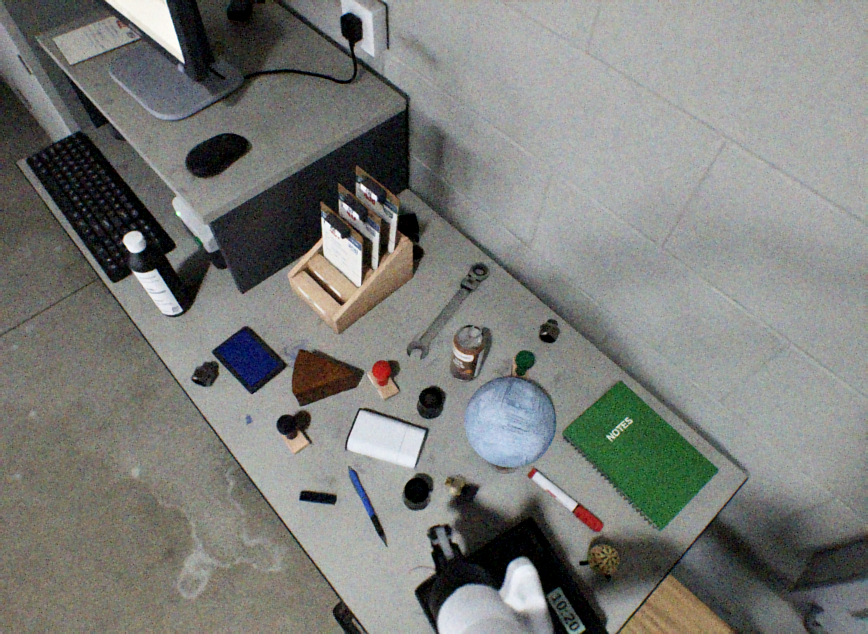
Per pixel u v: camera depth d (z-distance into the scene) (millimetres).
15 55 1577
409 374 1050
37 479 1858
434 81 999
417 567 885
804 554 980
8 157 2594
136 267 966
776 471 914
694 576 1343
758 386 837
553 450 980
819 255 646
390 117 1078
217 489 1847
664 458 962
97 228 1192
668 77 660
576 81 766
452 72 949
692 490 935
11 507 1812
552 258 1041
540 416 882
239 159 992
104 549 1752
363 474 957
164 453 1906
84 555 1743
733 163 662
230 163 987
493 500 937
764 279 721
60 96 1584
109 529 1782
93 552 1747
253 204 987
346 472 959
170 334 1089
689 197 738
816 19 515
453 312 1112
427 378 1046
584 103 778
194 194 951
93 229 1197
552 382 1044
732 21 571
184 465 1886
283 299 1130
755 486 977
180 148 1005
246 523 1795
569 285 1049
